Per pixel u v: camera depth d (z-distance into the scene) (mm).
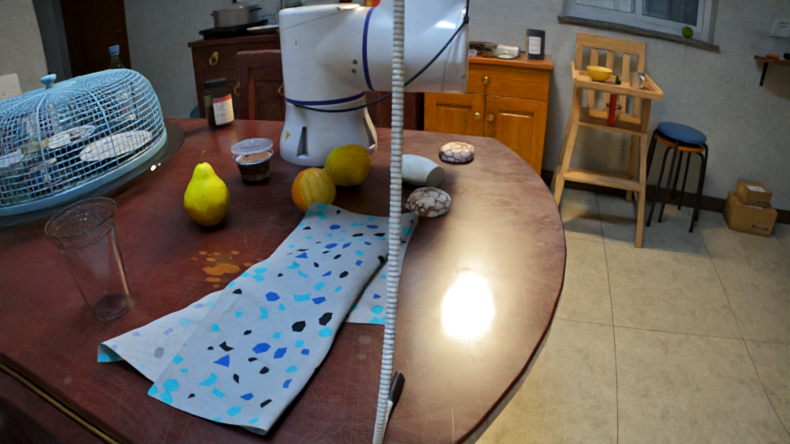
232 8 2337
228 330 454
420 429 355
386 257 570
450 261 571
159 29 2927
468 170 823
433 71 753
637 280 1755
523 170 821
